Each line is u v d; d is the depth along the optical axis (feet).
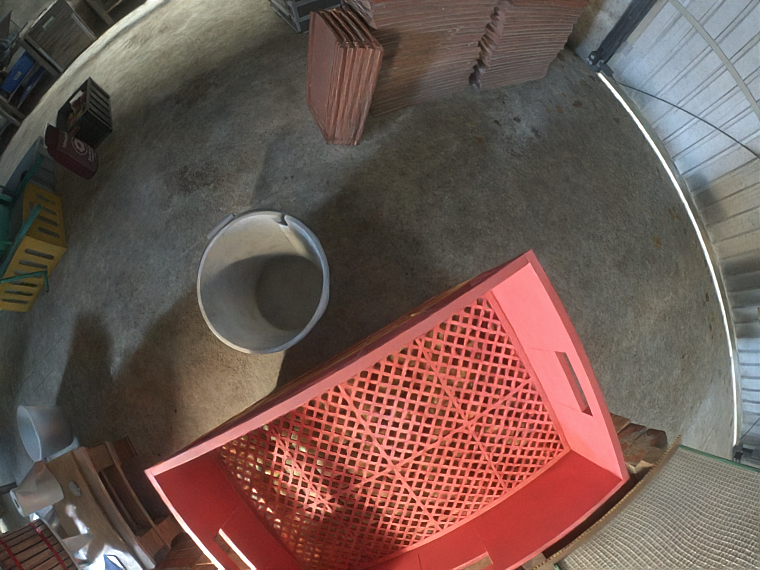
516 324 1.436
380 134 3.293
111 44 3.849
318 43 2.305
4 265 2.064
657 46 2.118
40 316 3.022
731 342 2.851
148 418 2.880
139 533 2.072
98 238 3.170
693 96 2.060
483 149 3.274
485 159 3.257
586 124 3.365
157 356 2.979
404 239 3.136
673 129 2.839
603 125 3.376
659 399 2.872
